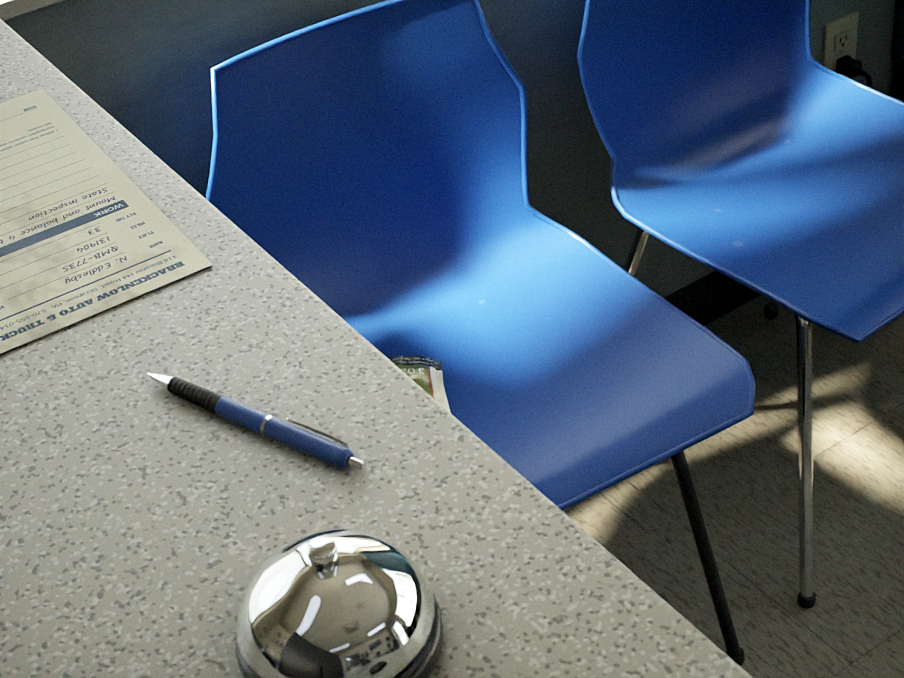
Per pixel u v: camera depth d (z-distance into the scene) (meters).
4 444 0.752
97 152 0.974
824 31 2.332
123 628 0.646
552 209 2.175
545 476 1.599
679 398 1.659
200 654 0.631
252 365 0.783
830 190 1.981
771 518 2.143
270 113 1.714
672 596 2.047
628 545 2.129
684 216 1.941
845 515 2.134
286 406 0.754
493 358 1.772
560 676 0.603
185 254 0.868
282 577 0.595
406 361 1.720
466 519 0.678
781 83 2.125
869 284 1.795
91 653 0.637
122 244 0.884
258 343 0.797
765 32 2.100
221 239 0.880
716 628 1.995
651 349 1.725
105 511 0.706
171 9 1.682
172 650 0.634
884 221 1.906
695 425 1.639
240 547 0.678
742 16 2.073
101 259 0.873
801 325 1.837
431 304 1.856
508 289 1.864
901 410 2.295
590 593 0.636
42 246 0.891
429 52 1.785
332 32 1.727
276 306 0.822
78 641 0.643
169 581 0.666
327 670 0.579
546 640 0.618
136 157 0.966
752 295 2.541
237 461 0.724
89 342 0.813
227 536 0.685
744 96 2.105
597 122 1.944
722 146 2.069
